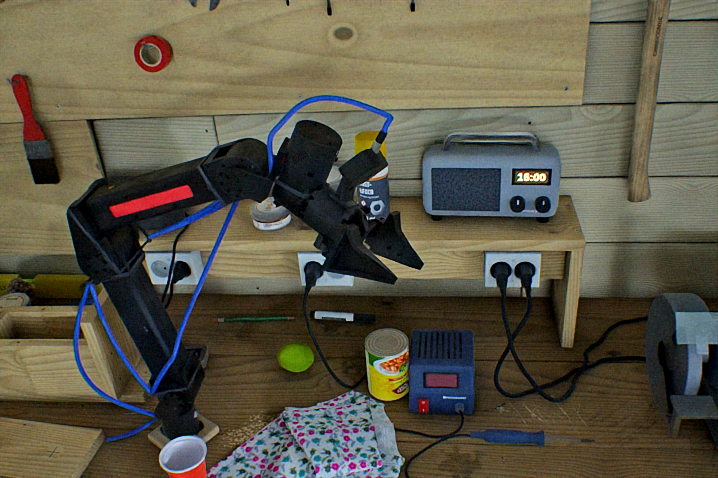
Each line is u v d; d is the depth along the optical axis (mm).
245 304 1466
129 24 1186
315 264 1234
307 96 1218
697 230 1295
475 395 1178
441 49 1146
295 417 1133
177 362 1034
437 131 1255
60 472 1062
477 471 1035
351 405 1172
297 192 836
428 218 1246
